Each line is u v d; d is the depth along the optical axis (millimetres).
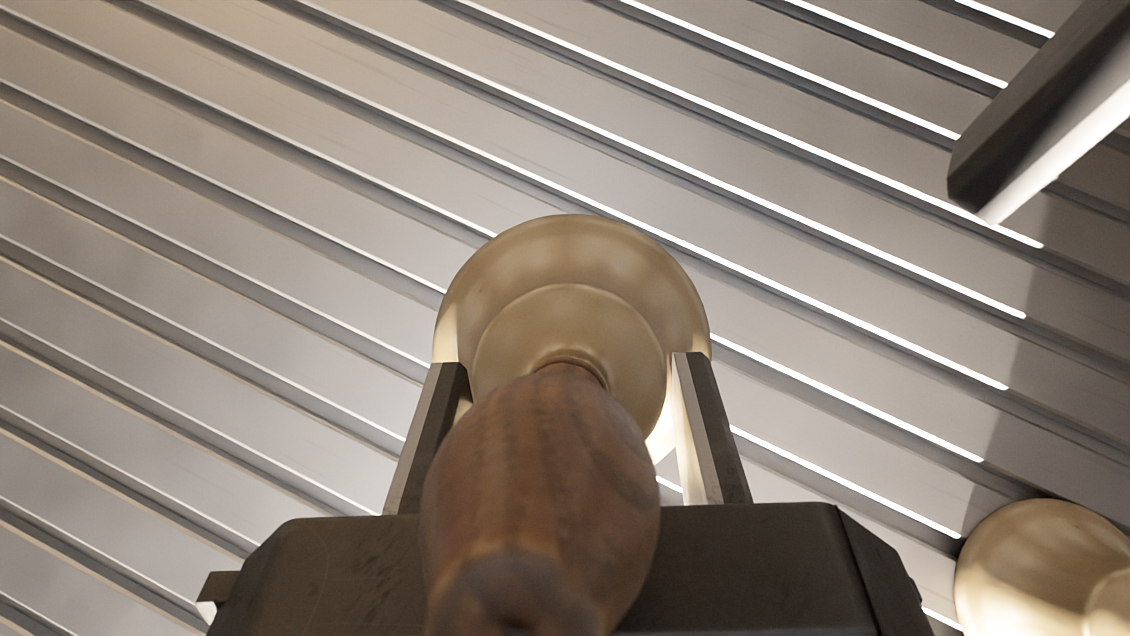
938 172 327
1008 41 337
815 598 99
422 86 343
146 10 369
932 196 325
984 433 305
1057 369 309
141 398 333
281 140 347
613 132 336
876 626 96
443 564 50
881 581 106
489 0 350
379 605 102
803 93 336
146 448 317
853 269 320
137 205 338
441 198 333
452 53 346
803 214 325
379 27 350
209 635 113
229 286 341
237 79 347
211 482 313
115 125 345
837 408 321
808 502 112
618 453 65
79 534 311
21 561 310
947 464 315
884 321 315
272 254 331
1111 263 317
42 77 351
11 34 356
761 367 326
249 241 332
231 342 324
